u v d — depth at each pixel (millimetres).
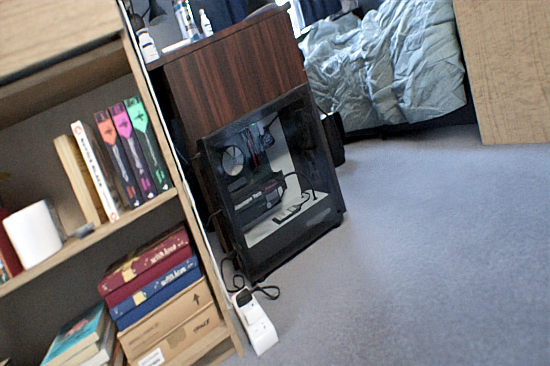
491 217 885
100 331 805
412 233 995
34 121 895
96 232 747
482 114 1270
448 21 1342
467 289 708
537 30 1012
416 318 704
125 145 774
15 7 646
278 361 786
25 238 714
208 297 871
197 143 1222
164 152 773
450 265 798
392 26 1649
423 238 947
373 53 1790
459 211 981
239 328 984
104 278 817
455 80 1371
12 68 649
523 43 1059
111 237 975
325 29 2761
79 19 685
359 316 791
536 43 1026
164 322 831
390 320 734
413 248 927
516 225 812
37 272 710
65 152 801
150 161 795
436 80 1411
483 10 1136
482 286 697
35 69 711
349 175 1761
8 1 642
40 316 920
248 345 893
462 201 1021
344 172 1850
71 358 755
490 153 1216
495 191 984
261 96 1370
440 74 1389
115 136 763
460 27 1232
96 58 732
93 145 791
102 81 911
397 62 1634
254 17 1343
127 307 798
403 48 1574
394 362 636
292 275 1113
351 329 765
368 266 953
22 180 891
